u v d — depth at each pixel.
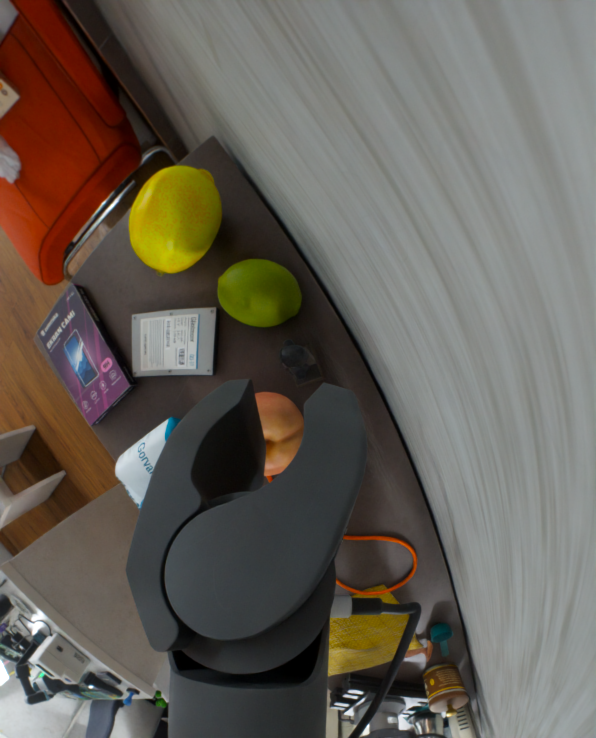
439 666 0.478
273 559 0.076
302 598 0.073
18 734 1.043
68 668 0.665
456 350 0.072
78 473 1.150
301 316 0.203
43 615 0.641
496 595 0.157
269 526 0.080
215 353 0.220
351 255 0.095
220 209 0.127
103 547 0.952
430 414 0.140
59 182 0.210
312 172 0.060
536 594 0.091
